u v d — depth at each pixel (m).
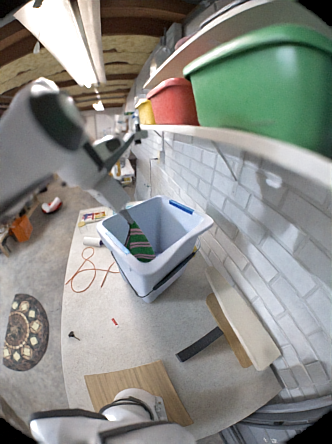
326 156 0.109
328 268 0.190
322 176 0.065
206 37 0.174
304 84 0.057
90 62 0.468
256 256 0.440
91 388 0.241
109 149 0.225
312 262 0.238
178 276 0.649
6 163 0.078
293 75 0.059
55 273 1.392
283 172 0.299
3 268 1.262
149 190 2.030
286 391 0.155
